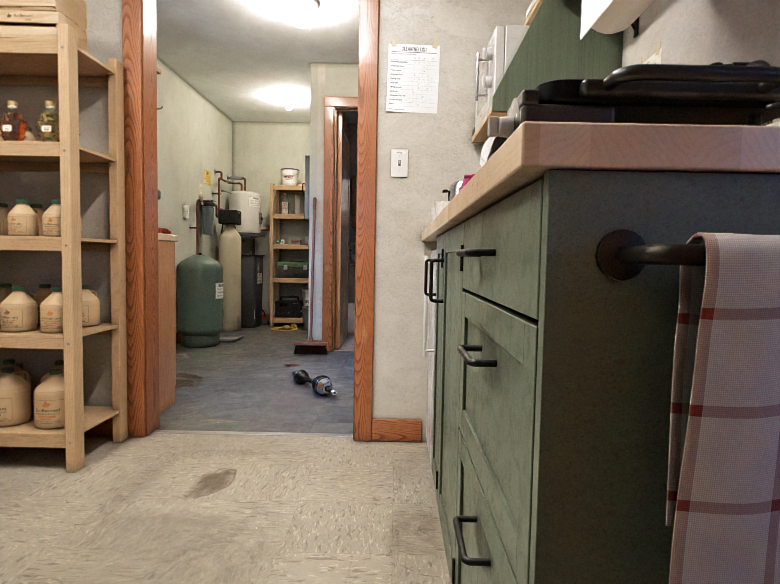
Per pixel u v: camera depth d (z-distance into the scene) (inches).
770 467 15.08
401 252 90.39
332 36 151.85
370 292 90.16
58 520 62.71
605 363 18.37
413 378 91.73
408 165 89.48
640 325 18.29
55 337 75.37
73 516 63.73
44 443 76.29
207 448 87.11
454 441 46.09
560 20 68.46
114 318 87.66
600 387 18.43
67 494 69.51
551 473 18.62
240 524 62.60
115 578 51.71
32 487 71.38
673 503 16.64
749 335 14.74
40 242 74.50
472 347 32.25
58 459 81.24
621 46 68.64
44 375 85.91
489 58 71.63
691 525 15.16
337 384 133.12
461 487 39.83
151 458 82.36
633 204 18.03
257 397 119.33
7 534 59.38
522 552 20.45
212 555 56.00
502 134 22.54
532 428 19.37
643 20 63.08
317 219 176.15
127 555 55.70
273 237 238.74
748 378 14.80
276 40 155.41
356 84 173.40
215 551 56.77
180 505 67.06
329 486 73.50
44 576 51.80
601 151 17.61
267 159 250.76
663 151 17.61
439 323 64.36
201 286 179.85
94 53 88.47
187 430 95.88
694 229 18.08
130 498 68.72
